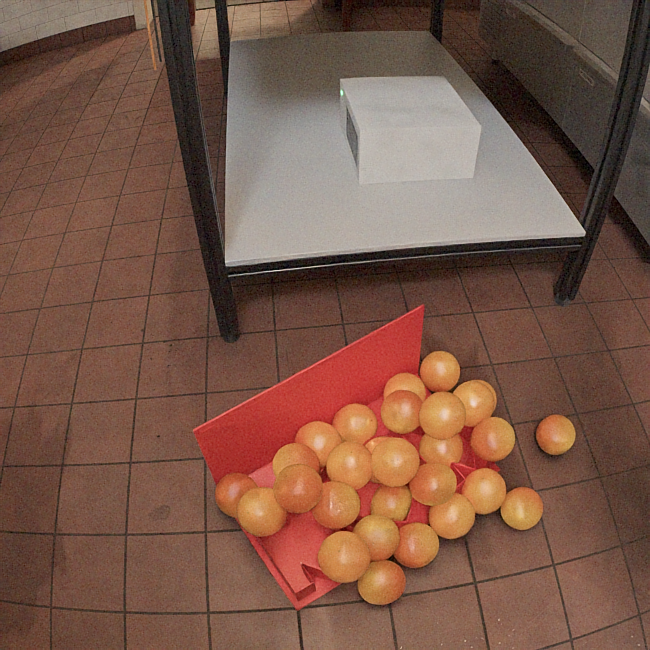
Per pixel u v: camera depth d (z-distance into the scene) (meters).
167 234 1.458
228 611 0.840
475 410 0.936
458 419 0.896
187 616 0.831
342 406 1.021
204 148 0.848
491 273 1.340
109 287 1.332
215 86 2.070
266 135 1.337
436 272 1.343
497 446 0.904
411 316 0.978
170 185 1.610
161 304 1.290
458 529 0.863
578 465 0.996
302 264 1.078
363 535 0.832
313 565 0.888
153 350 1.200
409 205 1.138
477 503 0.897
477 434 0.924
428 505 0.956
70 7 2.502
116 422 1.080
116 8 2.583
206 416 1.090
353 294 1.298
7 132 1.981
